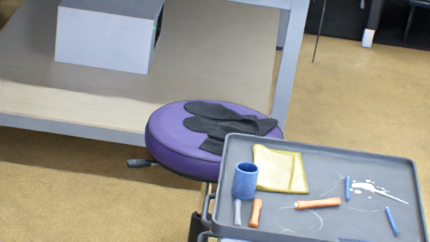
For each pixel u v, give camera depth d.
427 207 3.660
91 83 3.668
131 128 3.414
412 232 2.000
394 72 4.667
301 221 1.986
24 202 3.371
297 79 4.471
